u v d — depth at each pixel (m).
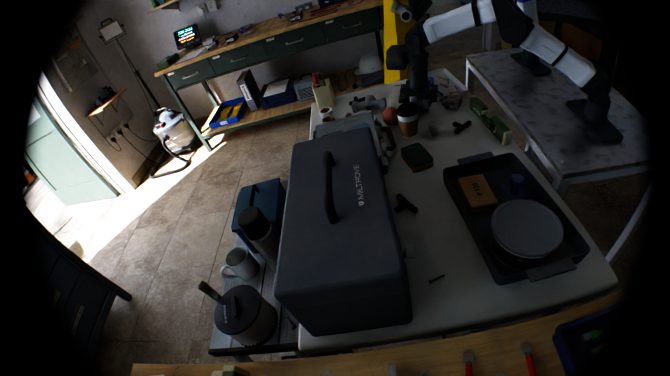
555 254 0.490
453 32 0.686
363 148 0.579
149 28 2.445
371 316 0.442
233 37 2.051
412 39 0.733
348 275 0.377
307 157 0.605
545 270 0.437
